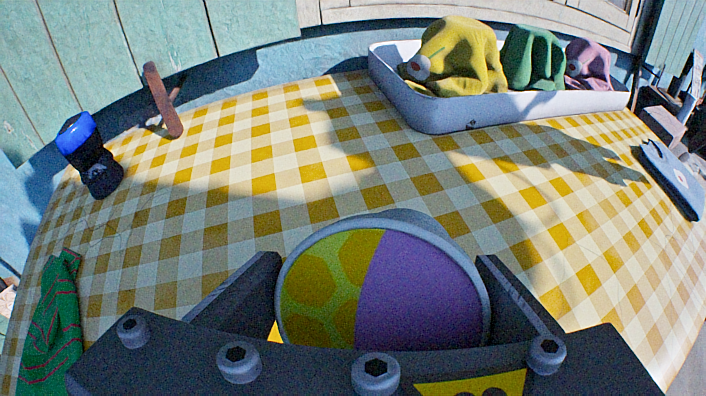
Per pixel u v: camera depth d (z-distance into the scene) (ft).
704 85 3.021
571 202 0.754
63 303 0.515
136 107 1.214
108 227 0.785
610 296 0.521
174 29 0.793
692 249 0.517
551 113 1.054
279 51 1.295
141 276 0.657
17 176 0.998
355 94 1.230
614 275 0.558
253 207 0.813
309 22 1.136
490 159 0.902
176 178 0.929
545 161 0.889
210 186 0.886
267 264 0.300
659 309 0.435
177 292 0.629
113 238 0.751
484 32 0.904
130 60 0.786
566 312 0.526
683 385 1.229
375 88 1.263
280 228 0.758
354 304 0.268
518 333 0.182
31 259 0.667
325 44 1.336
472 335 0.237
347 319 0.273
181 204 0.839
